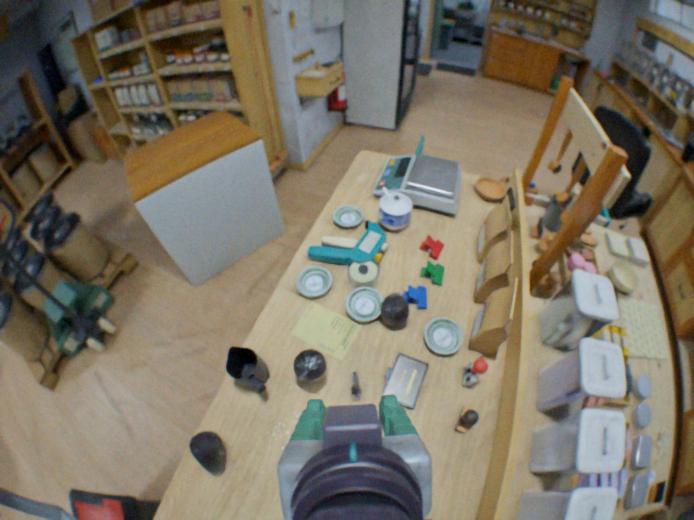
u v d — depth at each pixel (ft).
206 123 5.461
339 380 2.034
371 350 2.181
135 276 6.080
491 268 2.161
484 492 1.438
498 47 12.912
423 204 3.074
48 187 8.383
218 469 1.506
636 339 2.332
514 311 2.197
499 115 11.221
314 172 8.403
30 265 4.069
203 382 4.608
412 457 0.435
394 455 0.420
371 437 0.438
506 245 2.150
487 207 3.193
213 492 1.476
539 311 2.241
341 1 6.345
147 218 4.252
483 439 1.707
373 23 7.271
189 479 1.513
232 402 1.906
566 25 11.163
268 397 1.944
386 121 9.712
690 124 5.324
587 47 11.676
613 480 1.369
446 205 2.967
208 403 4.372
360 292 2.463
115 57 6.352
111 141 8.758
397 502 0.341
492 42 12.841
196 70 5.438
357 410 0.514
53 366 4.100
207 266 5.824
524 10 11.891
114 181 8.773
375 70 8.422
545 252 2.236
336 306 2.432
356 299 2.438
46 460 2.947
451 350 2.097
